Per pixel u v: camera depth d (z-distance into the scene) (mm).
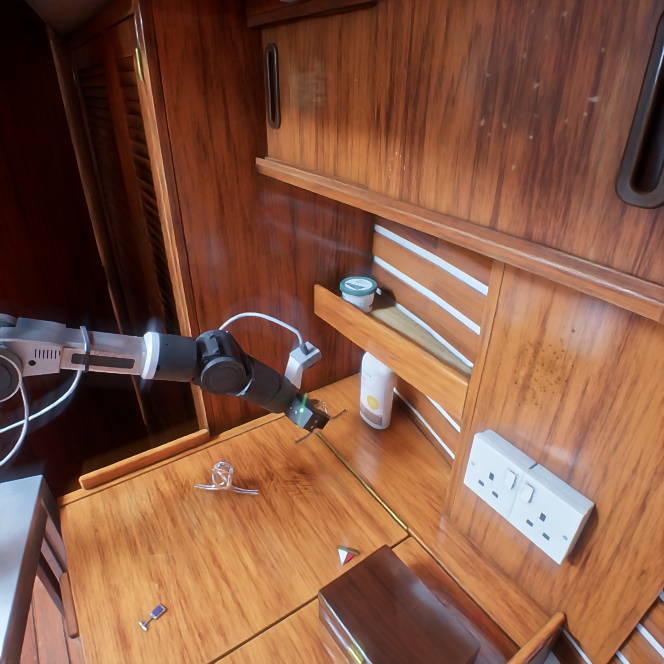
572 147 286
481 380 546
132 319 1427
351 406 917
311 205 768
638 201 257
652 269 266
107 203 1240
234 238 712
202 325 745
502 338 500
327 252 831
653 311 266
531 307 457
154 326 1093
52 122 1048
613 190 272
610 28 246
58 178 1065
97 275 1302
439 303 733
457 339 692
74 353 474
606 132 266
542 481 478
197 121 605
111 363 499
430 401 814
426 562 617
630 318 375
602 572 466
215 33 570
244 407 874
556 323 437
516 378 499
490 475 541
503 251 348
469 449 598
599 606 481
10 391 437
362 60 449
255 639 525
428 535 655
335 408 911
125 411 1450
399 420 881
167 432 1474
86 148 1223
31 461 813
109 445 1259
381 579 530
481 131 340
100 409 1218
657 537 403
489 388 537
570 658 563
